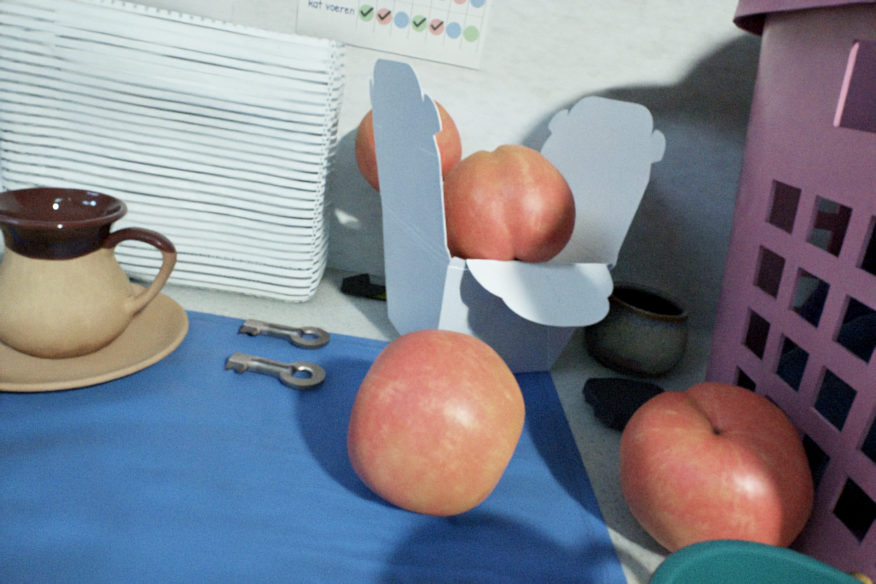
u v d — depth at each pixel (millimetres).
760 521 228
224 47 361
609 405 359
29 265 290
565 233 330
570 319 319
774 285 397
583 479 310
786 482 231
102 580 207
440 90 473
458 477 227
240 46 451
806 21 269
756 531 229
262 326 385
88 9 352
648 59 466
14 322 290
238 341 377
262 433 297
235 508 249
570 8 451
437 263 333
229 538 234
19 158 388
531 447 329
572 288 338
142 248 490
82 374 304
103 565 212
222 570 220
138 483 251
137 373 325
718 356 343
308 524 248
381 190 418
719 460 235
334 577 226
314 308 444
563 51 463
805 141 269
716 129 488
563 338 396
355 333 419
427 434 223
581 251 405
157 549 223
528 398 377
